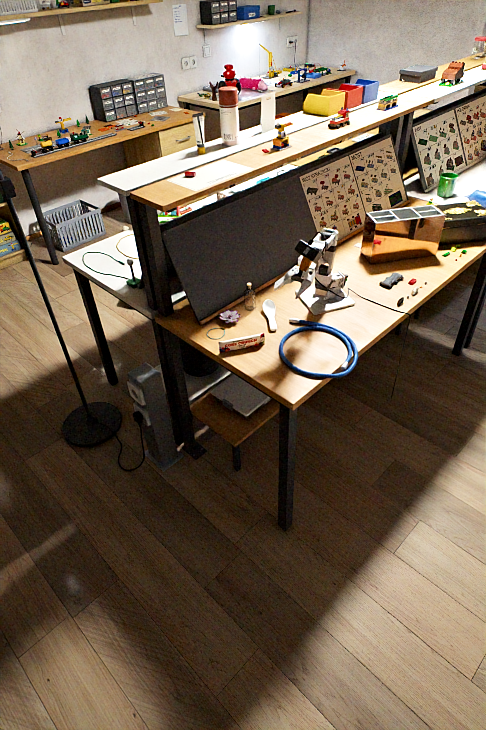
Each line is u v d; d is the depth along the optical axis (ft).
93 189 13.367
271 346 4.963
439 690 4.649
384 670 4.798
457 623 5.099
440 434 7.072
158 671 4.879
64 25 11.052
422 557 5.666
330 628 5.117
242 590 5.463
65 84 11.633
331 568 5.612
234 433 6.325
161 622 5.238
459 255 6.235
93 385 8.226
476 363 8.227
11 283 11.008
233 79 13.216
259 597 5.396
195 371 7.126
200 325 5.301
